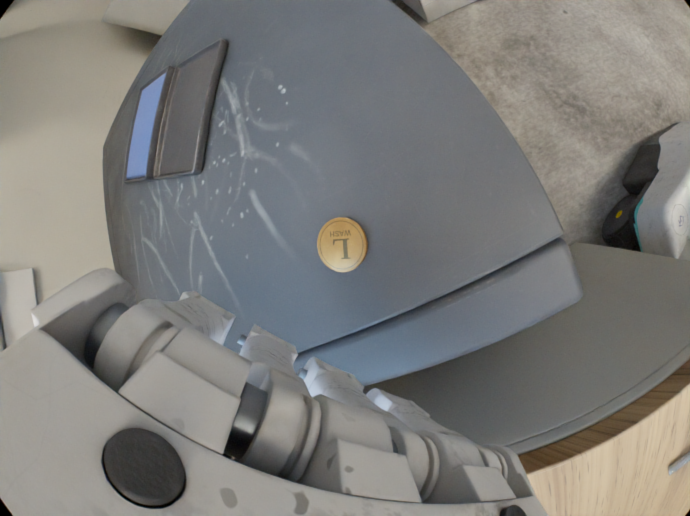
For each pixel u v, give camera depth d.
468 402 0.278
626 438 0.089
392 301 0.119
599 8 0.386
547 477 0.118
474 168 0.098
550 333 0.307
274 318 0.149
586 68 0.521
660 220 0.287
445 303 0.109
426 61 0.099
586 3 0.412
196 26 0.171
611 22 0.383
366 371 0.128
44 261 0.192
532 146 0.679
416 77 0.102
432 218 0.108
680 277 0.151
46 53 0.170
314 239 0.133
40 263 0.186
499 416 0.219
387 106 0.110
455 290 0.110
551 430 0.154
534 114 0.656
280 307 0.147
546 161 0.666
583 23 0.461
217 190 0.161
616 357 0.166
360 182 0.119
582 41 0.493
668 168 0.291
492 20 0.638
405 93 0.105
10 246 0.143
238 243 0.156
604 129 0.544
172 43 0.192
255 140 0.144
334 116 0.121
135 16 0.295
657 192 0.314
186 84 0.169
